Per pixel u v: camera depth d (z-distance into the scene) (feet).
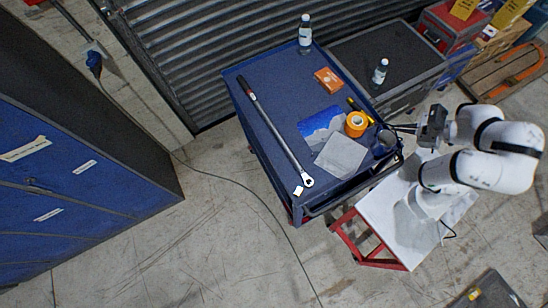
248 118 3.485
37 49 2.584
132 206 4.890
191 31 4.150
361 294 4.905
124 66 3.732
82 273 5.345
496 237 5.085
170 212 5.861
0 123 2.068
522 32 6.062
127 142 4.115
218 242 5.531
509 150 1.444
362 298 4.871
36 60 2.483
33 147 2.456
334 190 4.207
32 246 4.136
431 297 4.737
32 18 2.552
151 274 5.296
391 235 2.788
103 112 3.646
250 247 5.453
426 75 4.533
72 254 5.323
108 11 2.982
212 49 4.735
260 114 3.427
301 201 2.994
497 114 1.733
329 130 3.331
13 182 2.713
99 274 5.323
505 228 5.144
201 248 5.494
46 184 3.033
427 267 4.991
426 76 4.544
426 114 2.487
